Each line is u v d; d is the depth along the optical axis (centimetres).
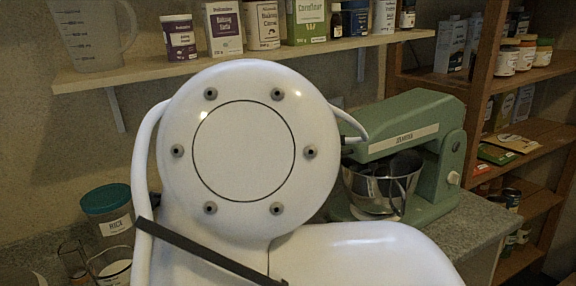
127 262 74.8
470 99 101.1
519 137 136.2
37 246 87.2
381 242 13.4
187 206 11.9
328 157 11.9
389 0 94.0
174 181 11.9
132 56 84.9
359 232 14.1
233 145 11.6
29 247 86.3
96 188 84.8
